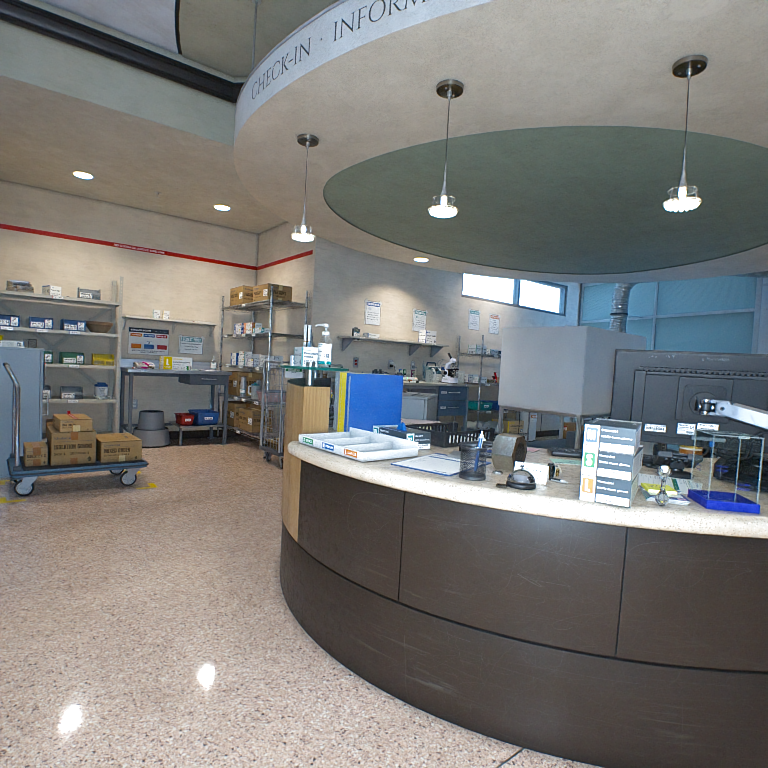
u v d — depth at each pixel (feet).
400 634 5.159
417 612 5.039
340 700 5.113
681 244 14.809
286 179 11.223
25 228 16.745
